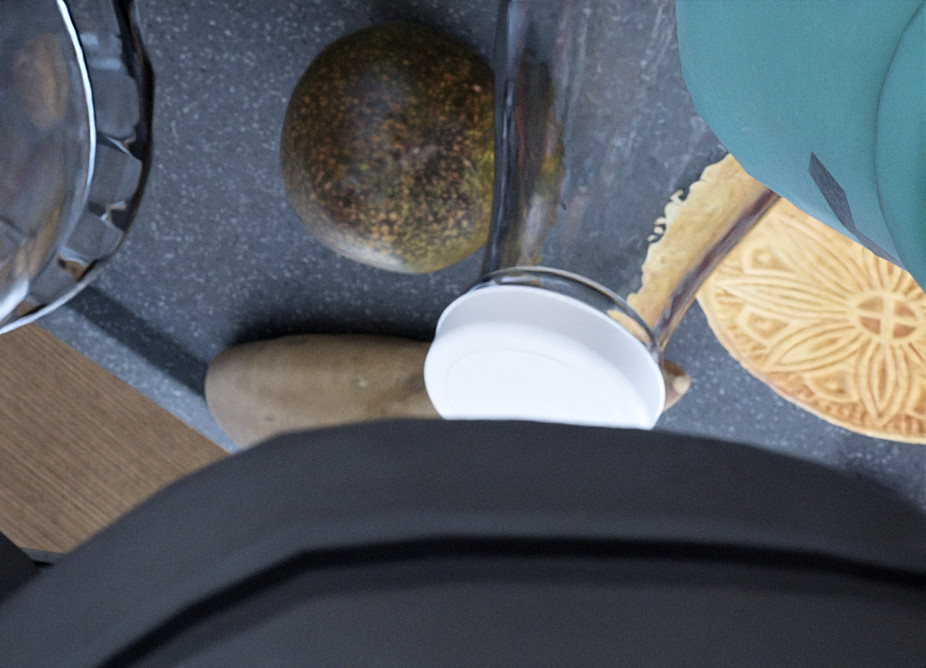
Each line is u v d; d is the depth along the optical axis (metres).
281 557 0.057
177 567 0.058
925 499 0.937
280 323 0.982
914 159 0.127
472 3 0.828
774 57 0.140
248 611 0.056
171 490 0.061
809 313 0.879
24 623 0.060
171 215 0.955
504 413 0.520
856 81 0.133
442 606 0.055
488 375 0.512
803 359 0.897
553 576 0.057
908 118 0.128
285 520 0.058
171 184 0.942
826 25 0.135
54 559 0.122
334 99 0.793
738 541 0.059
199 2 0.867
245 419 0.959
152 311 1.002
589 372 0.502
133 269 0.987
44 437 1.875
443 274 0.931
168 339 1.012
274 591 0.056
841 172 0.137
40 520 1.852
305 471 0.059
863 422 0.912
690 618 0.056
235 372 0.965
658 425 0.955
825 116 0.136
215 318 0.993
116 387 1.928
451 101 0.791
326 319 0.971
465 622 0.055
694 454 0.062
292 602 0.056
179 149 0.926
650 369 0.510
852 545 0.060
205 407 1.011
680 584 0.057
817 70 0.136
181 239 0.964
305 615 0.055
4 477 1.843
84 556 0.061
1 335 1.877
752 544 0.059
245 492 0.059
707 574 0.058
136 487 1.913
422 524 0.058
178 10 0.874
